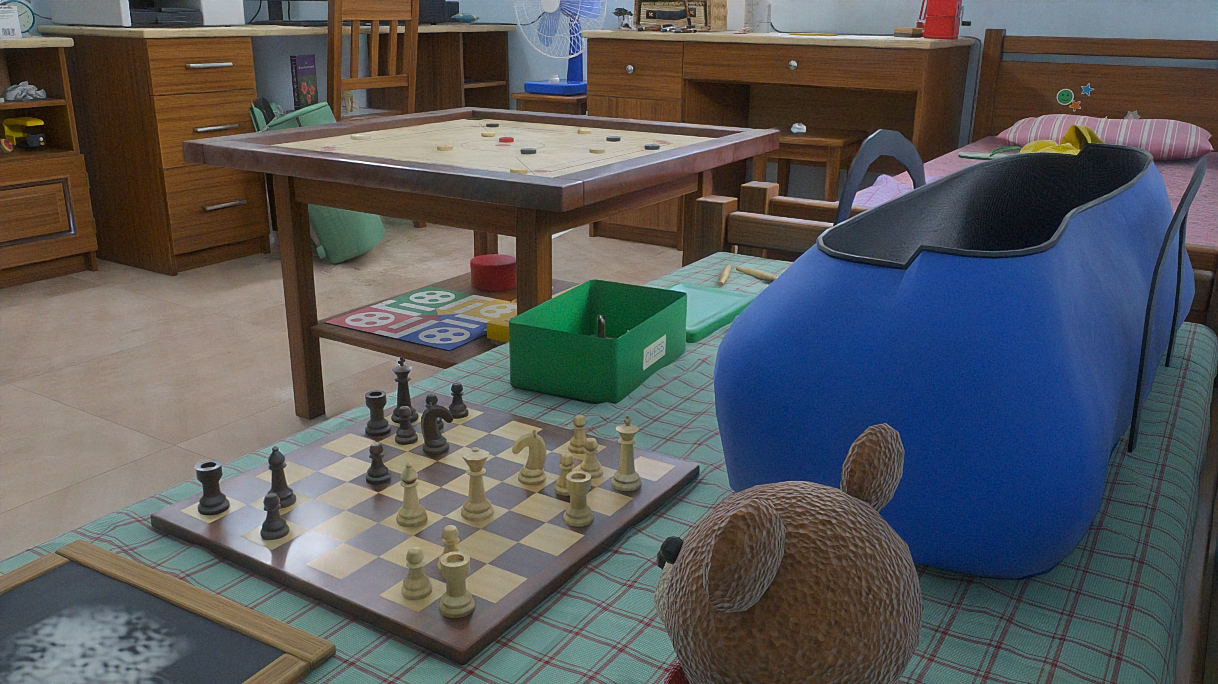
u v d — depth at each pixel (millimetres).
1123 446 946
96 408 2119
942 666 628
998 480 652
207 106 3113
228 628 644
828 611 333
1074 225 846
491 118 2471
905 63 2957
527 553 728
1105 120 2842
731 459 777
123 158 3116
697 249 1723
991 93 3292
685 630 353
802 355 713
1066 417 649
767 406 723
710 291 1405
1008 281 667
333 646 626
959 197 1236
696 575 354
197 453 1915
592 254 3495
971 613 681
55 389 2219
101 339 2549
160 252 3141
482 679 610
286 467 857
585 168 1745
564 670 618
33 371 2324
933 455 671
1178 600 734
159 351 2468
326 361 2416
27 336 2563
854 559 344
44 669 602
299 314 2002
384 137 2110
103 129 3132
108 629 641
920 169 1129
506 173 1558
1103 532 785
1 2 3106
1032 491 648
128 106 3032
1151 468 906
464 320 2075
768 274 1504
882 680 345
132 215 3170
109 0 2963
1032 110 3254
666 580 397
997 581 721
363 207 1842
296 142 2016
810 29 3641
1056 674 618
